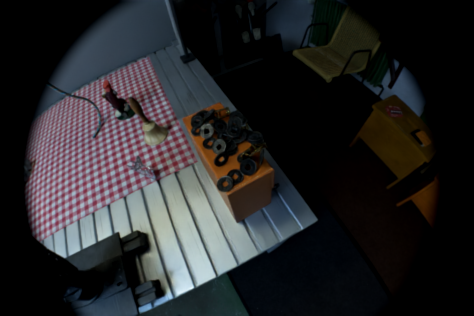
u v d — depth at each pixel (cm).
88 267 37.9
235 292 109.1
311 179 138.3
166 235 44.7
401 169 110.5
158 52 87.4
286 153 150.8
